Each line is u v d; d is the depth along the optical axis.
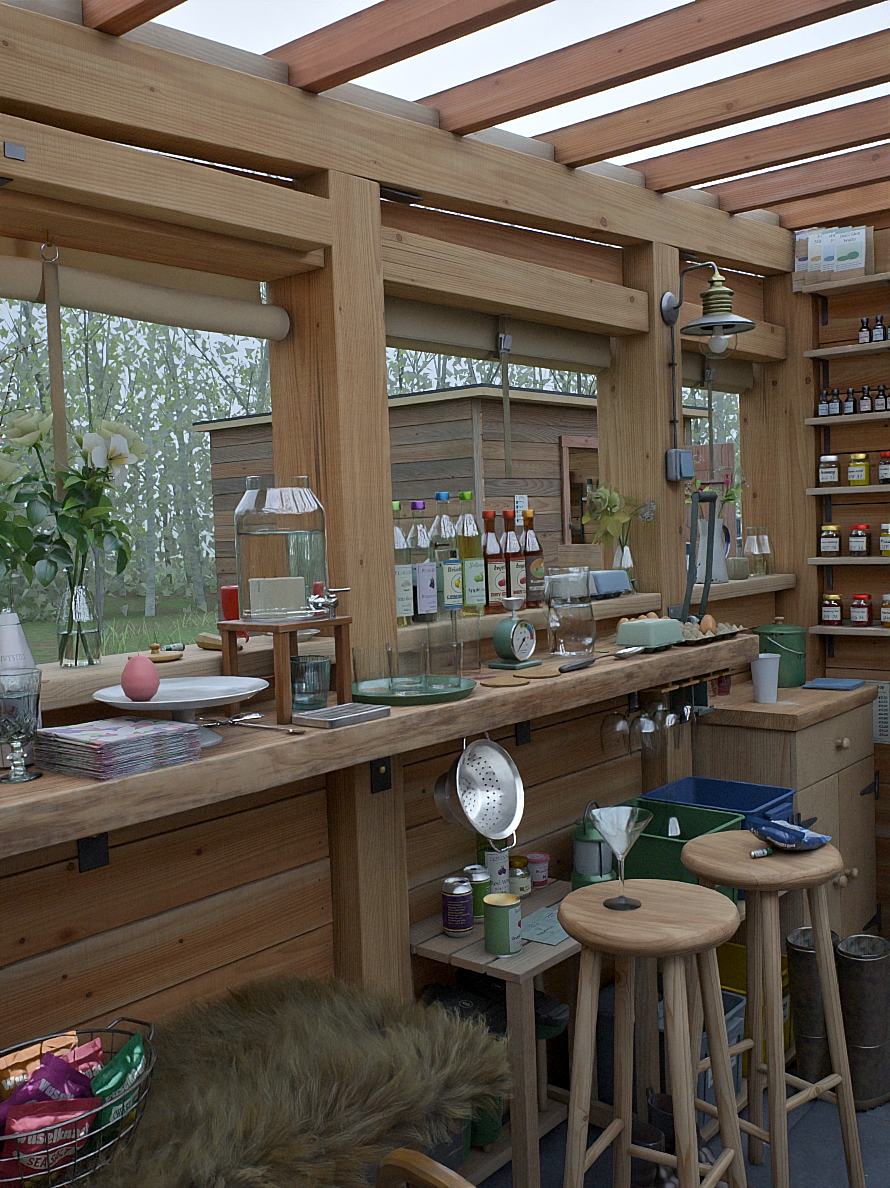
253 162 2.139
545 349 3.011
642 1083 2.643
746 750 3.268
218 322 2.165
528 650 2.573
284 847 2.256
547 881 2.803
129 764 1.575
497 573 2.711
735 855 2.368
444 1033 1.989
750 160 2.991
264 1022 2.031
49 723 1.866
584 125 2.795
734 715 3.272
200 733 1.670
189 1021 2.063
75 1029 1.906
